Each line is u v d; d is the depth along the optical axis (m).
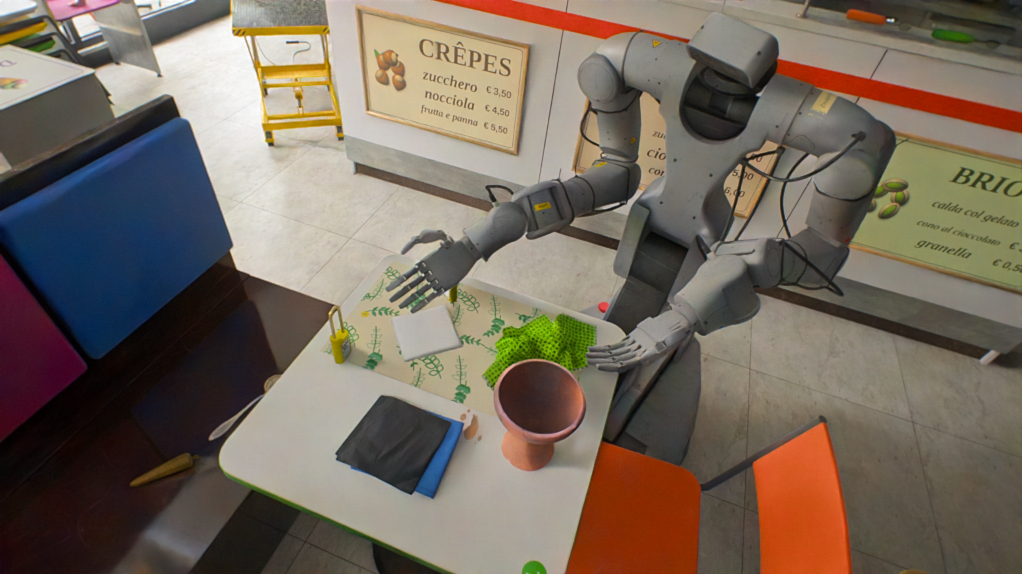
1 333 0.987
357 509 0.829
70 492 1.108
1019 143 1.656
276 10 2.581
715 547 1.579
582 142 2.167
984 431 1.973
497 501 0.859
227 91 3.270
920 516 1.710
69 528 1.060
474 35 2.025
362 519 0.819
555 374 0.870
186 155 1.254
